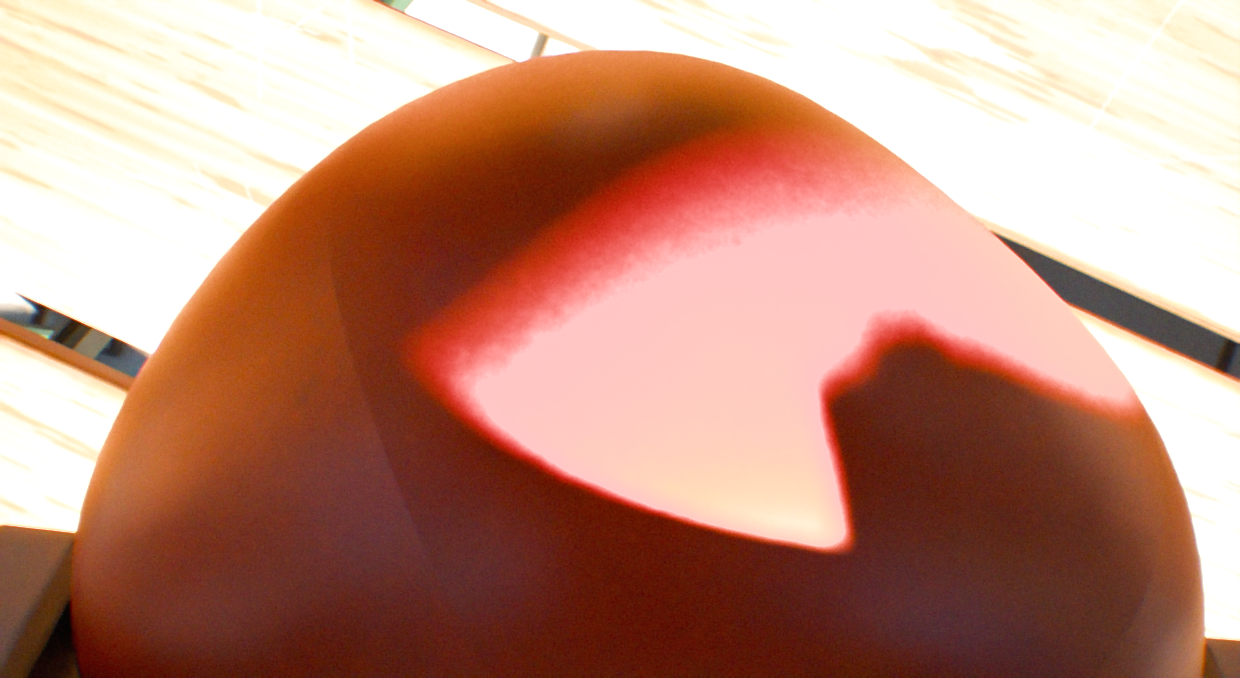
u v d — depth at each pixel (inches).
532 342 3.24
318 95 10.61
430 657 3.23
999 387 3.48
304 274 3.56
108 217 10.65
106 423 10.69
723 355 3.24
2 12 10.62
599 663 3.20
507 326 3.26
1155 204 10.57
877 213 3.58
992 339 3.54
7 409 10.70
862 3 10.56
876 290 3.42
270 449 3.38
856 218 3.53
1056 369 3.64
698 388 3.21
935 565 3.33
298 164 10.63
